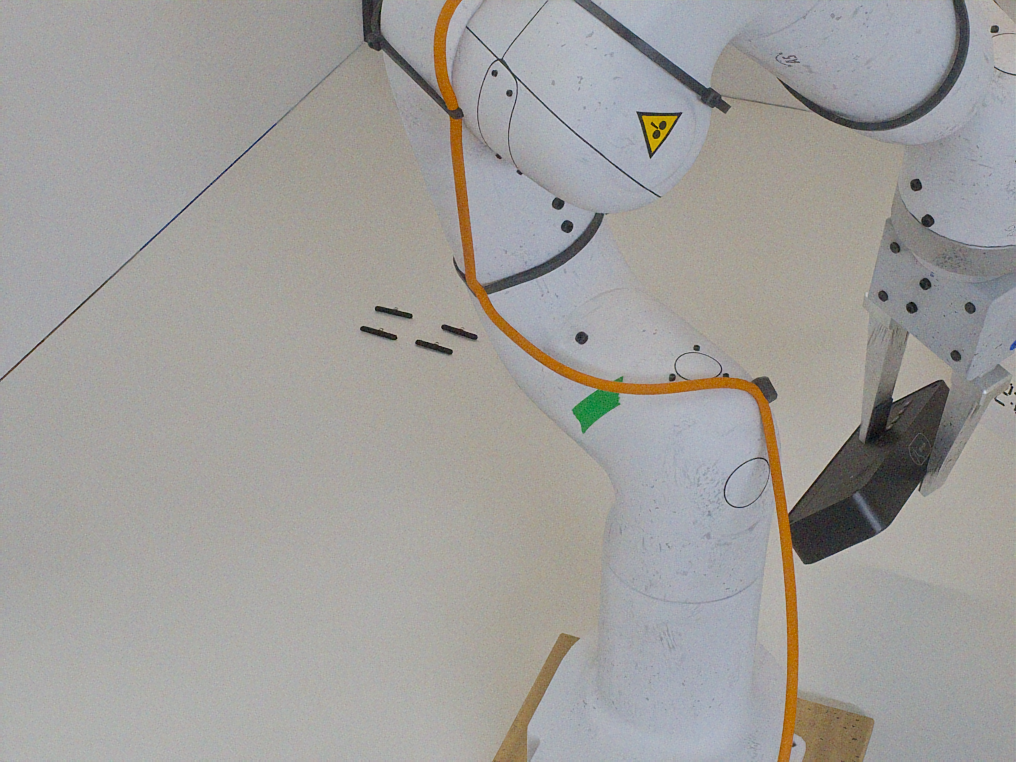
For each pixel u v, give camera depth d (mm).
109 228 1411
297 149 1603
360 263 1447
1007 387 946
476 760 1016
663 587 850
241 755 1018
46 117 1297
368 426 1270
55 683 1064
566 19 675
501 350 893
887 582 1139
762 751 909
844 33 712
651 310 862
